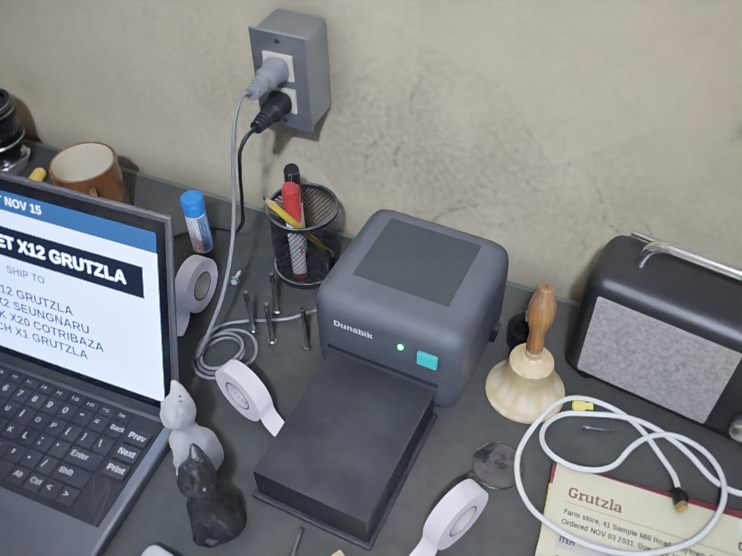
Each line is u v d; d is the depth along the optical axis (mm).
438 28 712
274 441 684
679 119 672
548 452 707
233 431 745
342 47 774
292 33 732
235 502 653
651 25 625
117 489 683
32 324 743
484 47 706
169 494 698
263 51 748
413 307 691
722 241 741
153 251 643
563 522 659
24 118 1095
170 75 907
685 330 650
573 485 684
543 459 718
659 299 657
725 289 660
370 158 863
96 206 645
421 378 716
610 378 739
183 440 670
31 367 775
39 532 655
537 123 738
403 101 788
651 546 642
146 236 639
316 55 757
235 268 904
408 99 784
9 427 729
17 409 744
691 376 677
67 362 749
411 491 697
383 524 672
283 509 681
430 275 718
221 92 890
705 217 730
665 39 628
